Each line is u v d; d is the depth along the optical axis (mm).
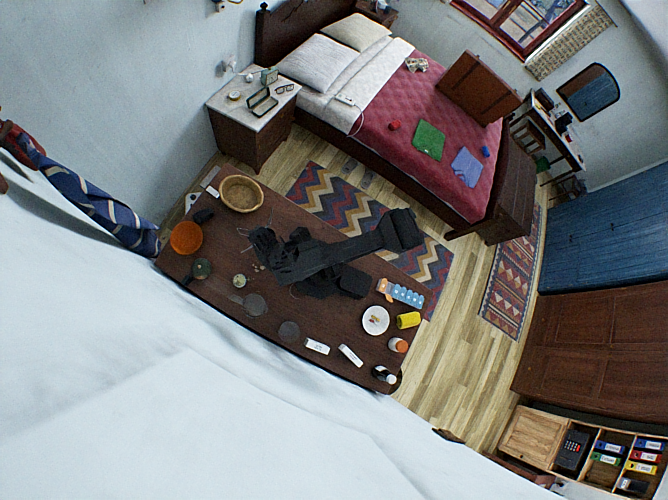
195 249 799
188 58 836
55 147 479
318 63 1409
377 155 1676
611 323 1341
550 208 2688
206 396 221
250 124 1228
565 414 1644
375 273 978
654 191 1125
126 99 682
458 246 2166
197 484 99
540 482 1191
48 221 293
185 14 616
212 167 1728
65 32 245
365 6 1748
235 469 134
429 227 2113
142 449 97
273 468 160
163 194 1368
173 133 1119
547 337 1987
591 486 772
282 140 1779
